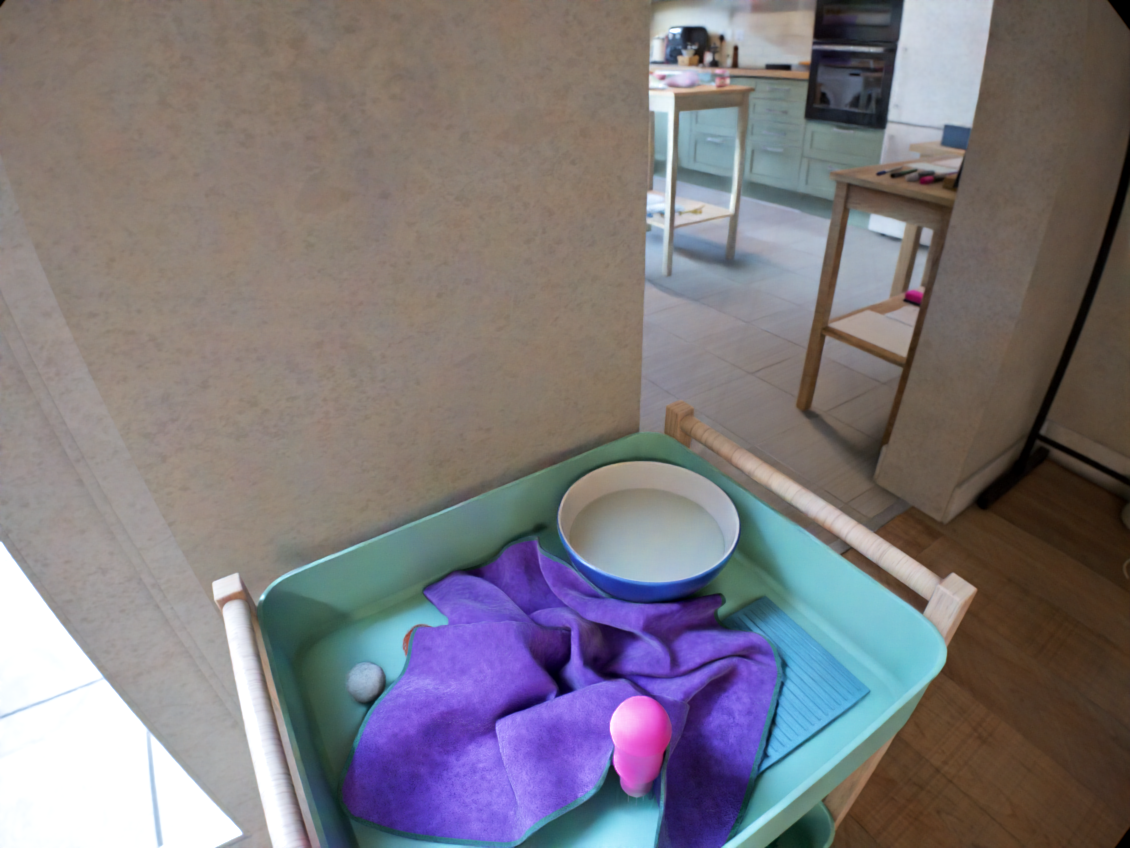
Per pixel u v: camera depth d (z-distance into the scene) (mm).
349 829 355
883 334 1746
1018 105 1022
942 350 1346
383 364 488
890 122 3196
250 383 438
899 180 1474
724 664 425
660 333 2518
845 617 447
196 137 348
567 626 445
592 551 493
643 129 512
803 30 4048
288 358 445
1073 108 937
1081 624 1185
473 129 438
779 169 4029
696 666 425
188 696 647
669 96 2607
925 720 1053
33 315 394
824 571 452
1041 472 1626
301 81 364
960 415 1356
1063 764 938
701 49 4710
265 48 344
